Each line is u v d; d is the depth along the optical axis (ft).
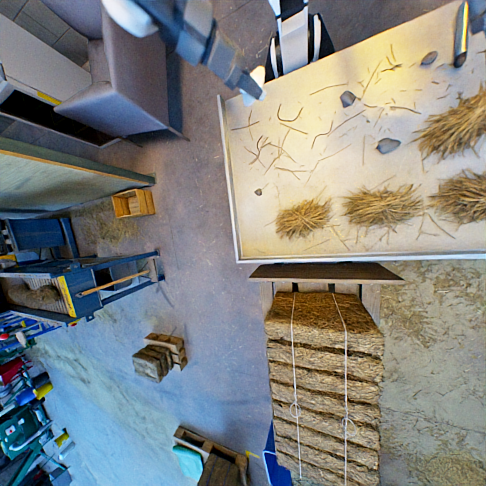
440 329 4.022
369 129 1.820
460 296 3.771
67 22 3.860
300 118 2.028
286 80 2.002
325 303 2.806
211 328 6.688
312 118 1.985
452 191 1.640
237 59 1.053
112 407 11.394
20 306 5.582
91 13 3.481
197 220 5.906
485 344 3.781
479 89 1.458
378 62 1.692
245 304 5.882
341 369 2.235
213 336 6.736
